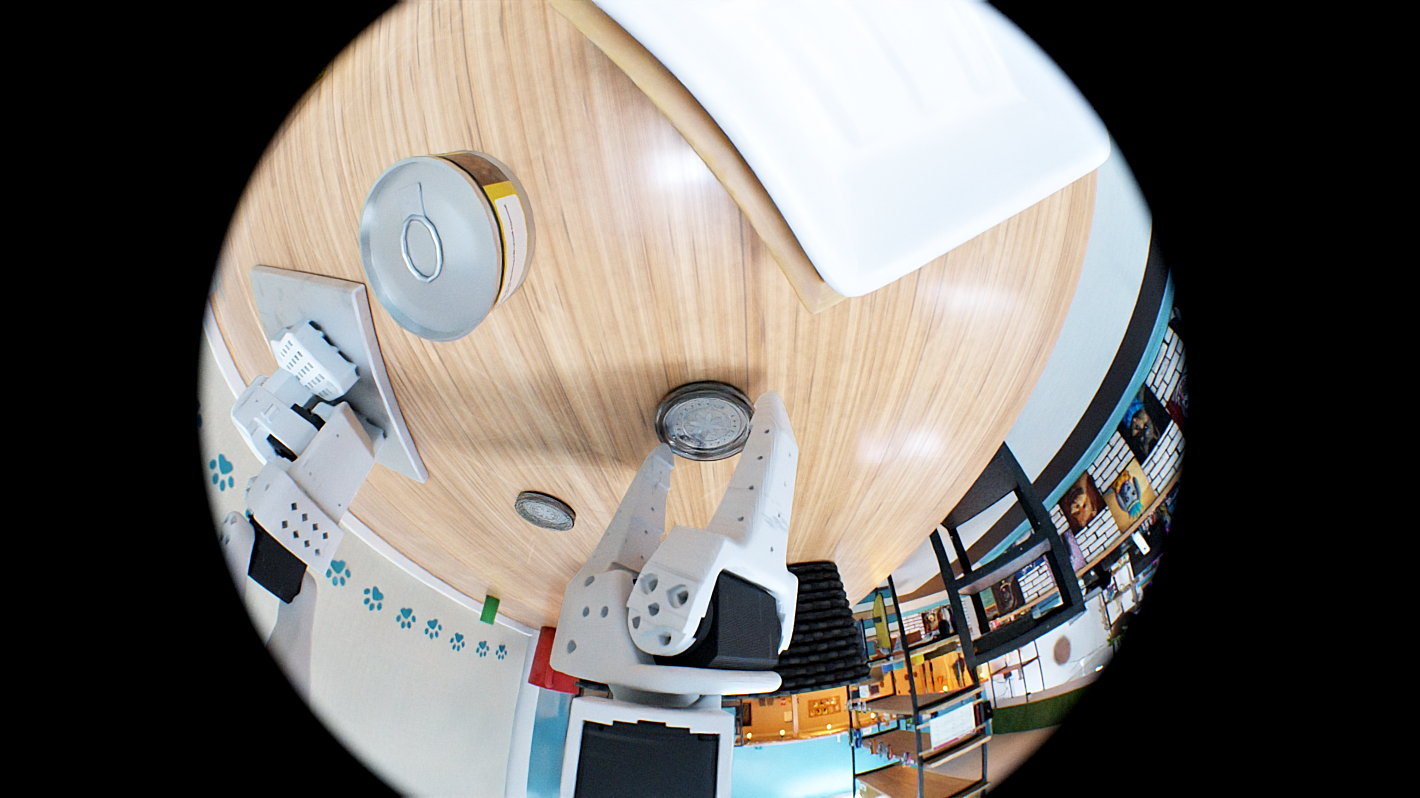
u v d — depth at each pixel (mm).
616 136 75
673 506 198
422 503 238
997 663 2984
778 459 91
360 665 231
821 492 187
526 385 138
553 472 181
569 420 151
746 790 2563
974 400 136
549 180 82
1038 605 2804
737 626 62
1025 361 116
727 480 178
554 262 101
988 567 893
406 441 163
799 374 130
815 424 149
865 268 54
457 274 80
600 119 71
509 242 79
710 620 58
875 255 53
